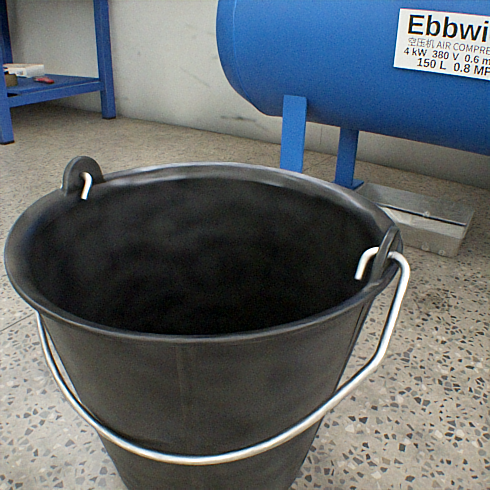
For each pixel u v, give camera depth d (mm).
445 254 864
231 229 512
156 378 264
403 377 573
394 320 278
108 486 427
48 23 2080
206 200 502
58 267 392
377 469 450
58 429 488
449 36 625
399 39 670
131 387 276
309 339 267
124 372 268
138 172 475
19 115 2061
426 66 662
